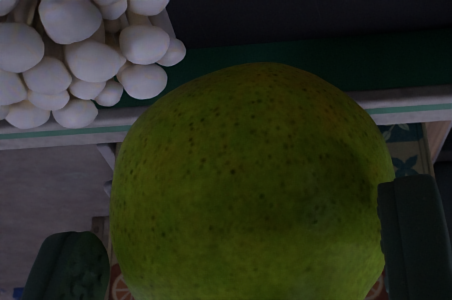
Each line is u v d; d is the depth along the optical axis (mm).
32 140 337
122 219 133
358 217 124
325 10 291
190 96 135
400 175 511
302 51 325
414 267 101
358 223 124
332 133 127
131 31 205
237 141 123
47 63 198
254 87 131
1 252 3473
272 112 126
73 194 2664
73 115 231
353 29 305
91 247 142
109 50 200
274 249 118
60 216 2925
